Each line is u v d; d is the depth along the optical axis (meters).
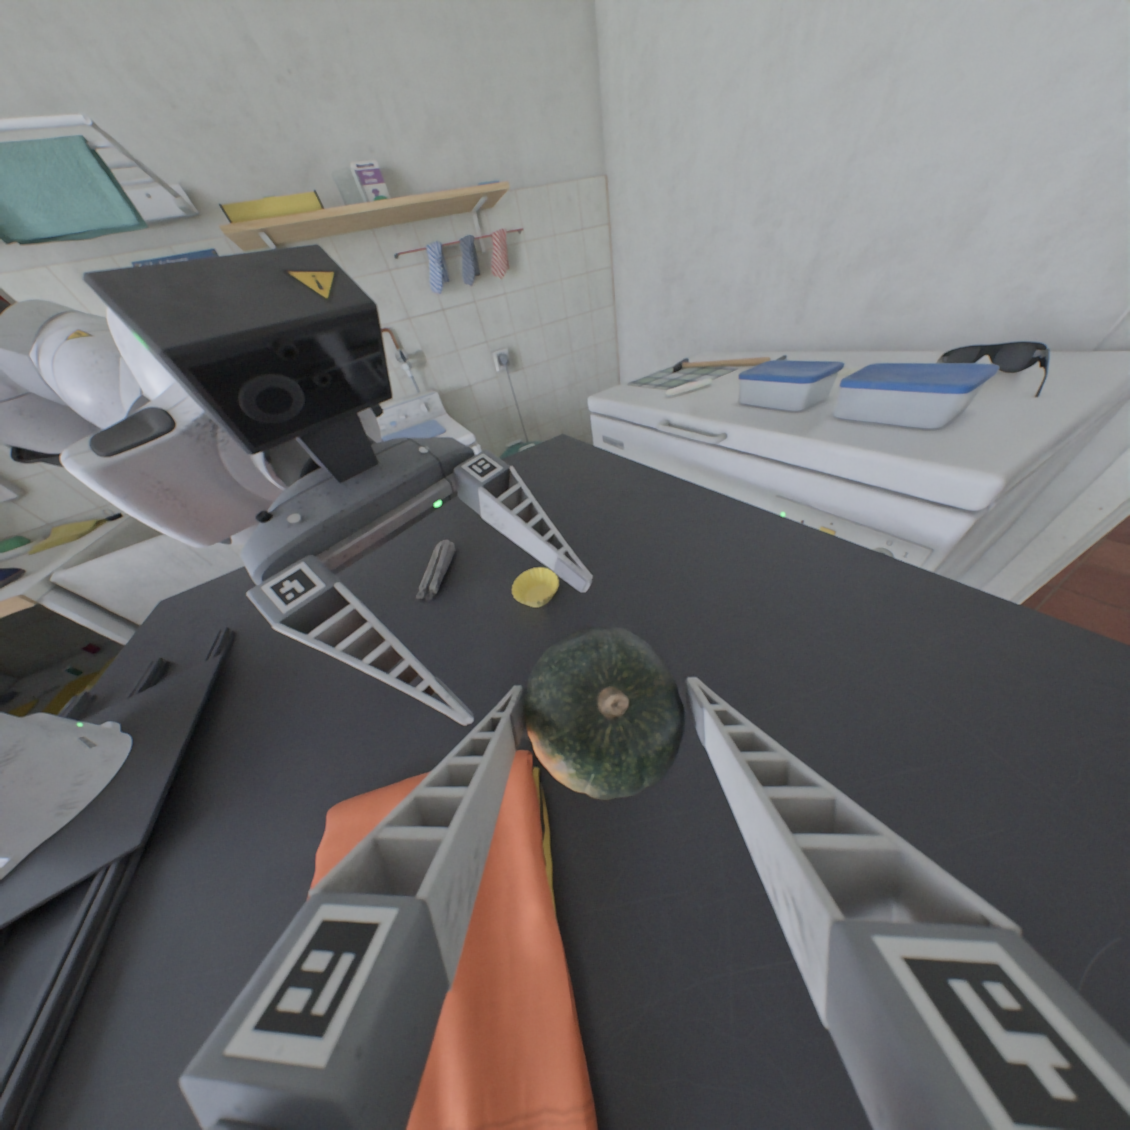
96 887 0.313
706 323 1.279
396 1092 0.051
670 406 0.841
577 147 1.274
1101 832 0.224
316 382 0.114
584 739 0.117
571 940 0.237
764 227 0.982
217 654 0.559
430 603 0.567
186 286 0.090
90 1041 0.249
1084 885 0.209
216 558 0.957
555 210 1.337
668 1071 0.191
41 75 0.753
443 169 1.133
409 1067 0.054
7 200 0.631
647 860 0.261
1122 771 0.244
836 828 0.076
